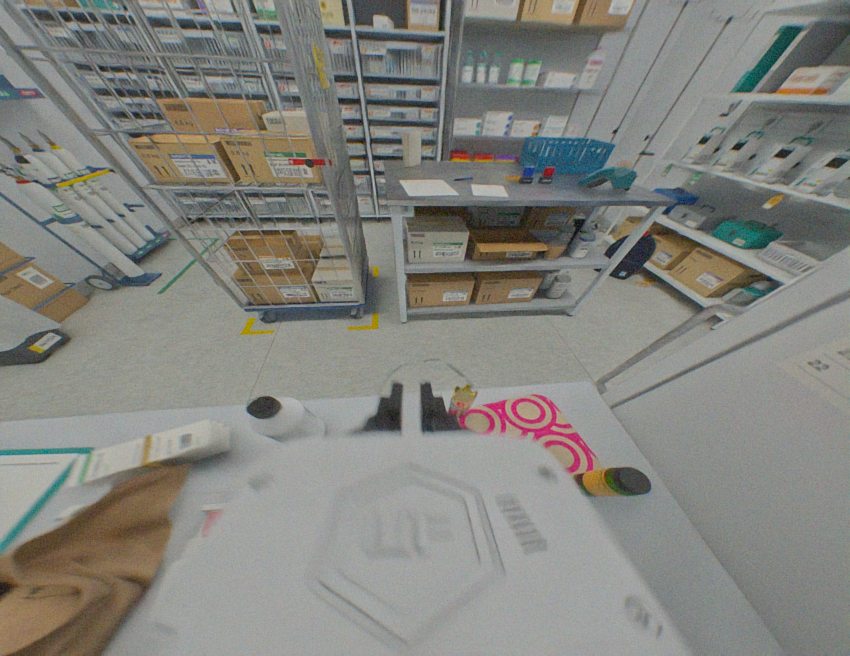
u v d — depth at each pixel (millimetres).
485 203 1095
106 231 1993
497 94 2508
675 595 269
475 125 2386
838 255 1301
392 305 1947
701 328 1868
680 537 304
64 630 209
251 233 1406
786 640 326
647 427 490
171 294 1957
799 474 302
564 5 1839
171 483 317
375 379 1449
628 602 50
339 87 2077
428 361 1558
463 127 2392
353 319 1815
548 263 1478
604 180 1239
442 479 76
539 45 2256
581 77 2243
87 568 247
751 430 341
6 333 1304
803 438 297
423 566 53
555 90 2522
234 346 1595
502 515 65
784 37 1496
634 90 2579
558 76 2157
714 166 1836
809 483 295
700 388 396
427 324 1802
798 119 1639
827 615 291
